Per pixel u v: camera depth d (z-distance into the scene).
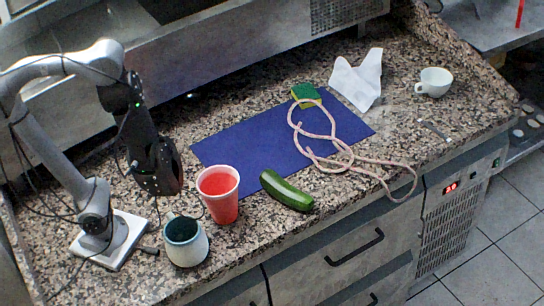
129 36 1.272
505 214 2.380
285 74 1.659
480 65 1.590
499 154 1.669
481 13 1.765
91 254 1.256
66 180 1.109
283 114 1.541
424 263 1.966
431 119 1.520
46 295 1.210
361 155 1.441
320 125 1.508
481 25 1.716
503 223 2.351
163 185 1.110
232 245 1.281
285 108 1.556
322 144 1.463
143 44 1.260
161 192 1.137
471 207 1.892
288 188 1.320
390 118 1.525
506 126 1.574
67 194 1.398
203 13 1.326
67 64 0.906
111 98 0.969
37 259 1.273
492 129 1.530
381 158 1.433
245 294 1.383
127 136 1.030
